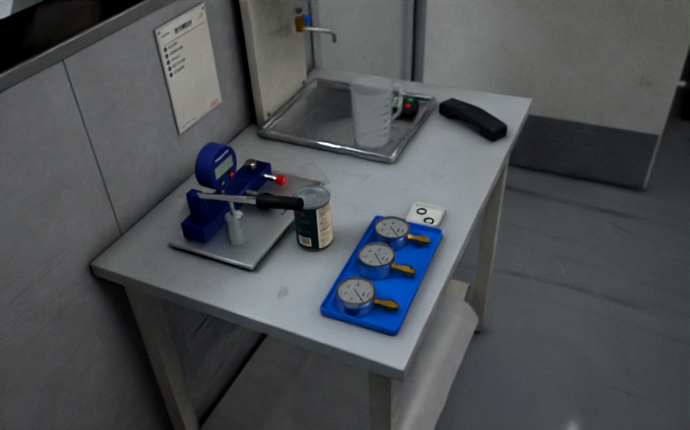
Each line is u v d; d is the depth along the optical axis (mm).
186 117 1262
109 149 1094
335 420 1547
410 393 1594
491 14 2376
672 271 2142
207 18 1258
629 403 1739
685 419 1689
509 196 2536
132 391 1322
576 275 2152
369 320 957
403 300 987
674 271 2142
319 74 1691
